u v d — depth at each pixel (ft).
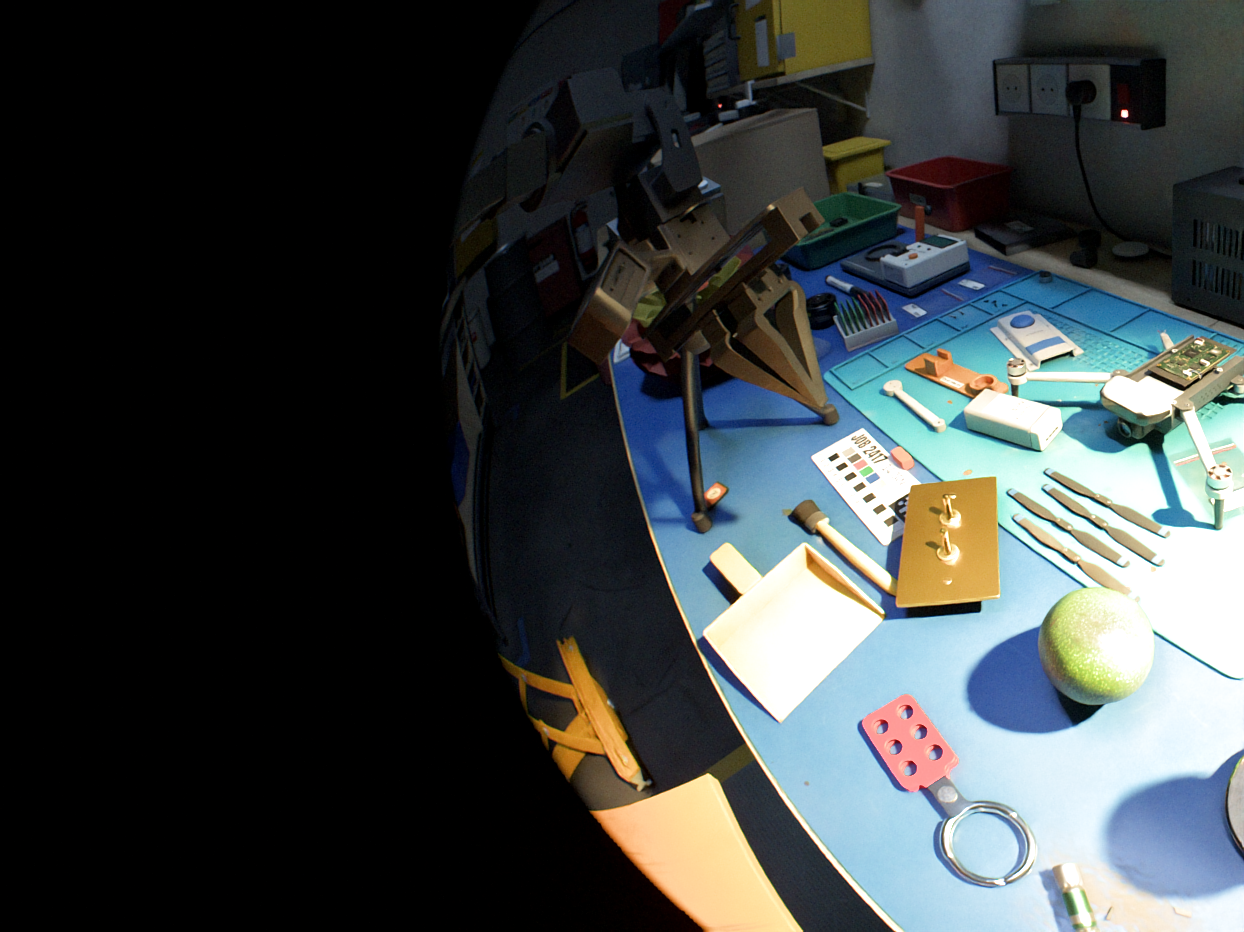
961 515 1.360
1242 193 2.123
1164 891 0.716
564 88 0.436
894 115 4.105
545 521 3.730
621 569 3.605
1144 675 0.945
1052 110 2.893
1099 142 3.019
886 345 2.147
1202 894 0.711
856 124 4.540
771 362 0.967
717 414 1.749
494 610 2.215
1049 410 1.696
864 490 1.494
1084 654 0.882
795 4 3.237
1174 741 0.973
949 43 3.379
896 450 1.600
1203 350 1.855
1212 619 1.207
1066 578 1.303
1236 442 1.713
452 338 2.693
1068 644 0.892
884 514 1.425
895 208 3.102
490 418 4.915
